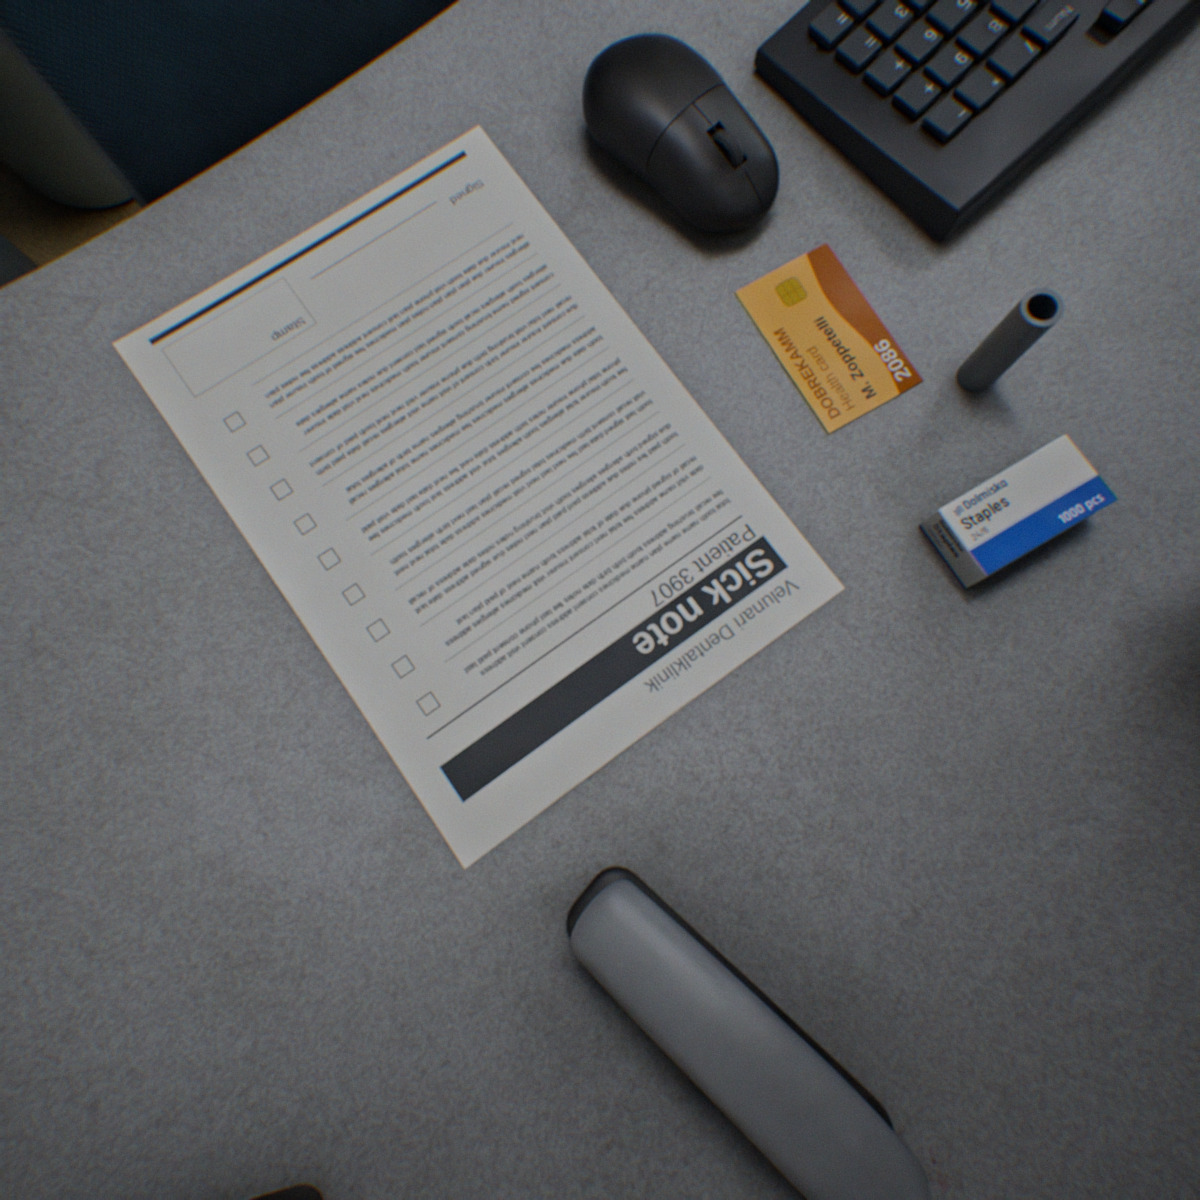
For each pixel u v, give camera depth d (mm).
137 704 362
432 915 345
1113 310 403
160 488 383
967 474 386
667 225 412
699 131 382
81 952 342
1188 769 359
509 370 395
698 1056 285
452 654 366
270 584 374
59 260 405
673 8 437
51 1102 332
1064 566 377
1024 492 361
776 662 368
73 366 394
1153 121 422
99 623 369
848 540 379
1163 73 426
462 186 415
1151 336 400
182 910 345
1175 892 349
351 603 371
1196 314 402
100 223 1242
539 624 369
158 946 342
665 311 403
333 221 410
